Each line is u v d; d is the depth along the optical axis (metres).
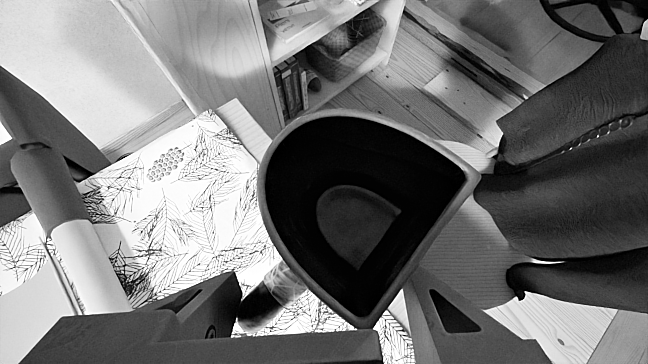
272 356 0.062
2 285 0.256
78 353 0.066
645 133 0.394
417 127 1.237
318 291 0.096
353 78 1.234
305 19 0.871
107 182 0.295
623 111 0.410
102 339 0.069
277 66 0.900
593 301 0.438
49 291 0.256
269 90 0.884
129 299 0.256
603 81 0.423
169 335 0.073
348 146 0.143
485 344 0.085
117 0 0.609
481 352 0.083
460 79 1.326
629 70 0.400
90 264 0.244
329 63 1.111
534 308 0.961
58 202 0.259
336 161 0.166
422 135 0.106
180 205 0.293
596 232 0.414
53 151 0.291
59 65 0.823
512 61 1.294
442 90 1.297
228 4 0.592
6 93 0.288
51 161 0.280
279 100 0.963
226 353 0.064
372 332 0.066
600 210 0.415
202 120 0.328
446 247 0.579
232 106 0.346
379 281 0.118
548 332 0.934
